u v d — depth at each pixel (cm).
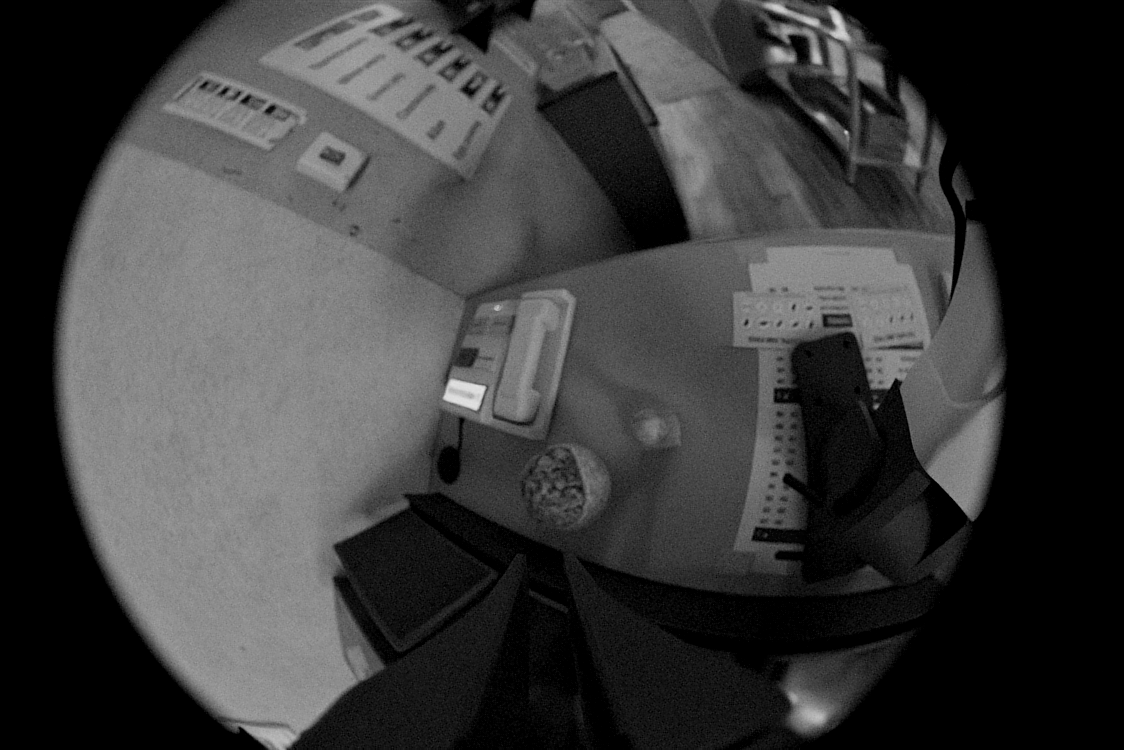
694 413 21.2
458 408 34.7
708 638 10.0
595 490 19.5
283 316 26.0
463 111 45.4
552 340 31.6
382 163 34.9
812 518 11.1
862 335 11.6
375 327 36.7
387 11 21.5
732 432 18.6
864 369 10.7
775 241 18.6
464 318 47.7
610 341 28.6
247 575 15.9
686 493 19.6
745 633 8.2
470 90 45.7
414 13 27.9
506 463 32.9
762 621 8.7
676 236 120.6
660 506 20.6
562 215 76.9
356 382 34.2
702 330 22.5
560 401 30.6
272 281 24.4
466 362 36.9
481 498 33.9
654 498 21.2
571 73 60.7
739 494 16.6
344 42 19.2
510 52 59.5
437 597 18.9
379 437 36.4
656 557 19.0
